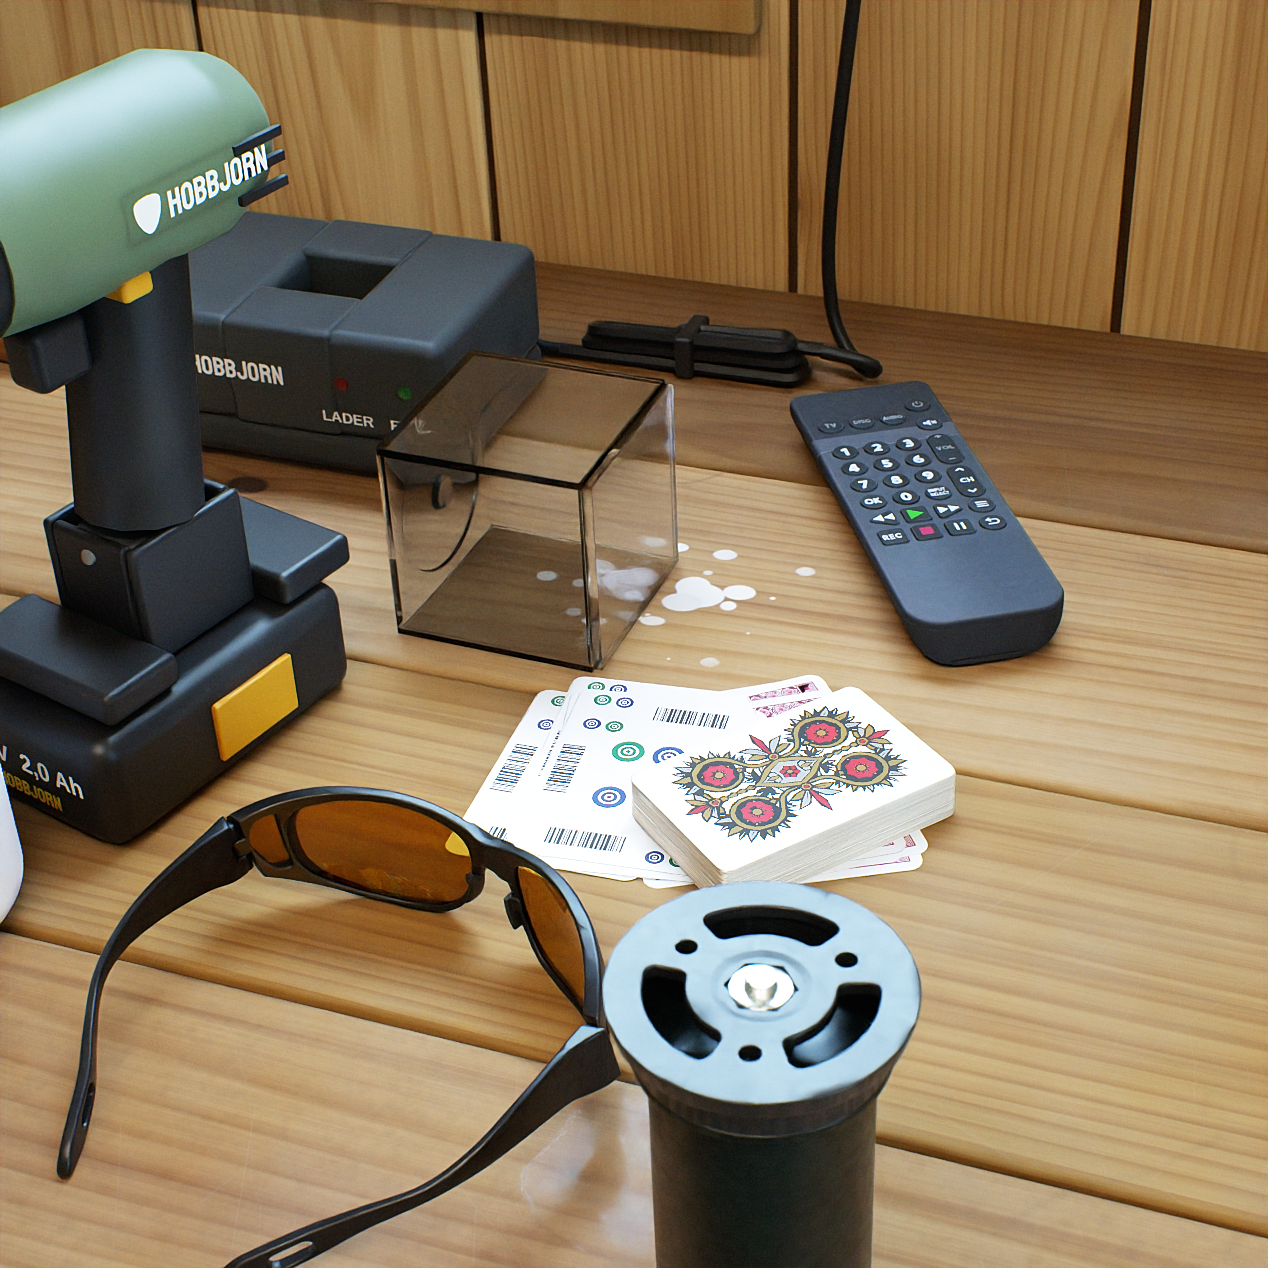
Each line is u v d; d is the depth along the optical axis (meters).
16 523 0.874
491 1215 0.579
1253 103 0.903
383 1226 0.578
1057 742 0.734
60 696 0.693
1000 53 0.928
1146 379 0.935
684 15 0.950
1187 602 0.798
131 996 0.652
